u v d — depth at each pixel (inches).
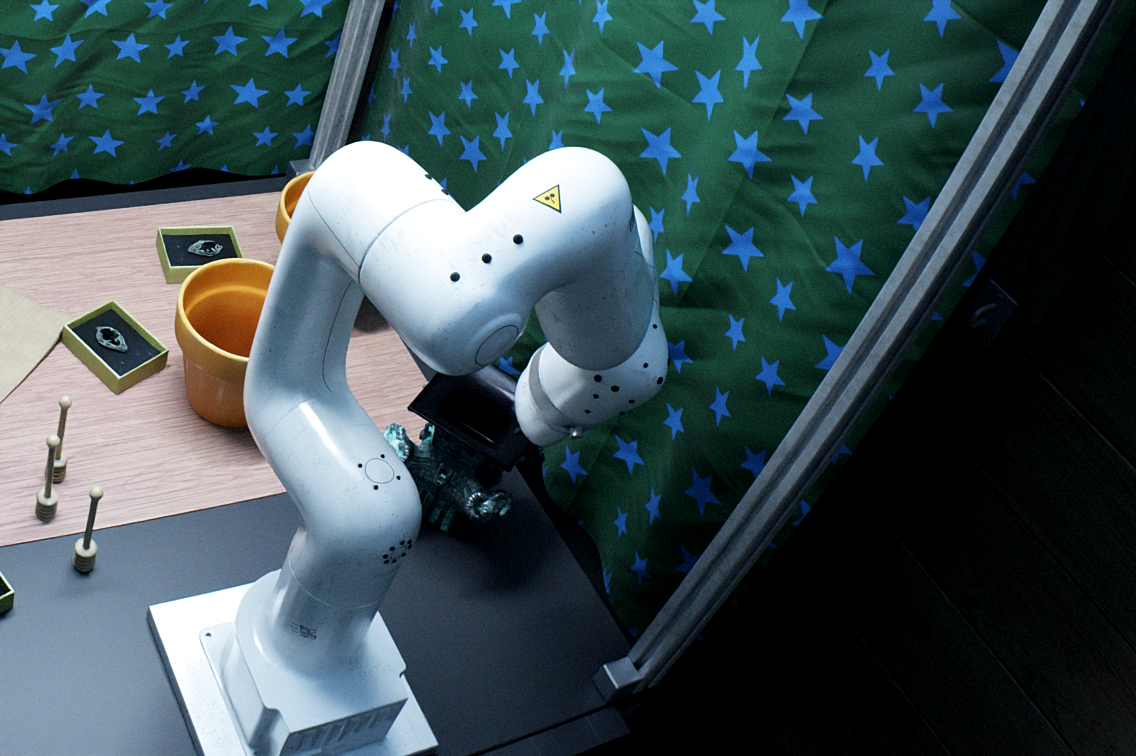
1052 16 23.56
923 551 38.42
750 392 35.20
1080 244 31.72
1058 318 33.31
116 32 53.41
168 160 58.88
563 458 45.06
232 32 55.75
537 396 35.32
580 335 29.52
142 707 36.33
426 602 41.12
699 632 37.01
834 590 41.91
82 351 47.96
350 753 35.29
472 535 43.87
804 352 33.11
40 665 37.02
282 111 58.45
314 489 31.33
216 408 45.63
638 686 38.44
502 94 48.77
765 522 32.85
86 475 43.63
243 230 56.66
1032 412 34.22
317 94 58.39
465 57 50.44
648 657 38.30
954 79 27.88
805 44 32.60
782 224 34.47
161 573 40.68
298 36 56.05
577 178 26.44
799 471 31.58
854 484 40.52
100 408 46.41
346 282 31.18
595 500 43.90
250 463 45.26
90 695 36.41
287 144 59.82
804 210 33.53
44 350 47.98
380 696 34.03
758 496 33.16
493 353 26.39
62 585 39.66
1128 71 29.86
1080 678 32.12
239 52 56.40
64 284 51.82
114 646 38.03
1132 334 30.83
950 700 37.02
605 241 26.24
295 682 34.09
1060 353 33.26
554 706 38.10
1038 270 33.17
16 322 49.25
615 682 37.96
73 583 39.80
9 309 49.83
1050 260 32.75
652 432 40.74
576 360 30.65
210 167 60.29
